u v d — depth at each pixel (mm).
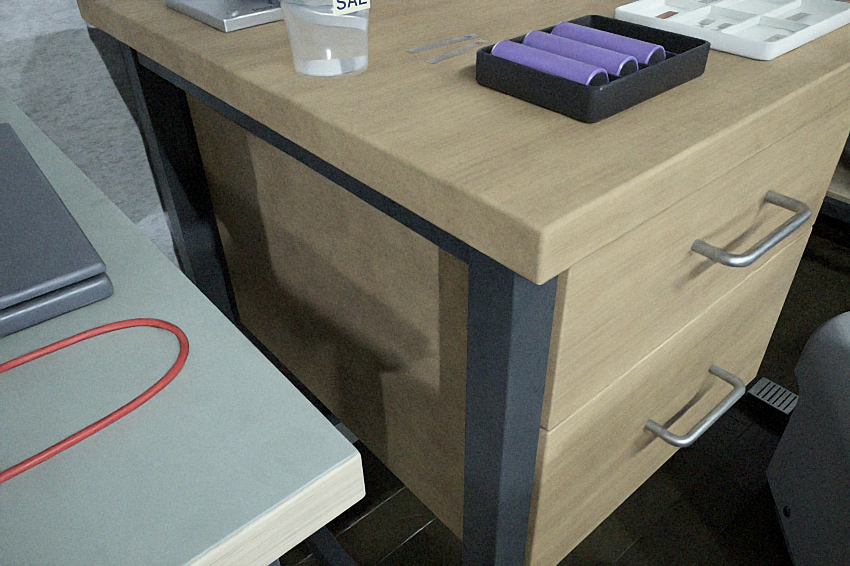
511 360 361
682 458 1215
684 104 369
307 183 553
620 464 562
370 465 1219
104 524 221
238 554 223
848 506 875
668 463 1207
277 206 620
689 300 495
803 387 1030
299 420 256
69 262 308
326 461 240
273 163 588
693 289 490
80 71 676
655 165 311
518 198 289
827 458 940
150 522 222
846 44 444
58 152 455
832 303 1561
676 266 449
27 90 652
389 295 522
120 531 219
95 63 682
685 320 509
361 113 369
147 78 659
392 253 492
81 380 276
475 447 430
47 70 656
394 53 452
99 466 241
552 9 531
